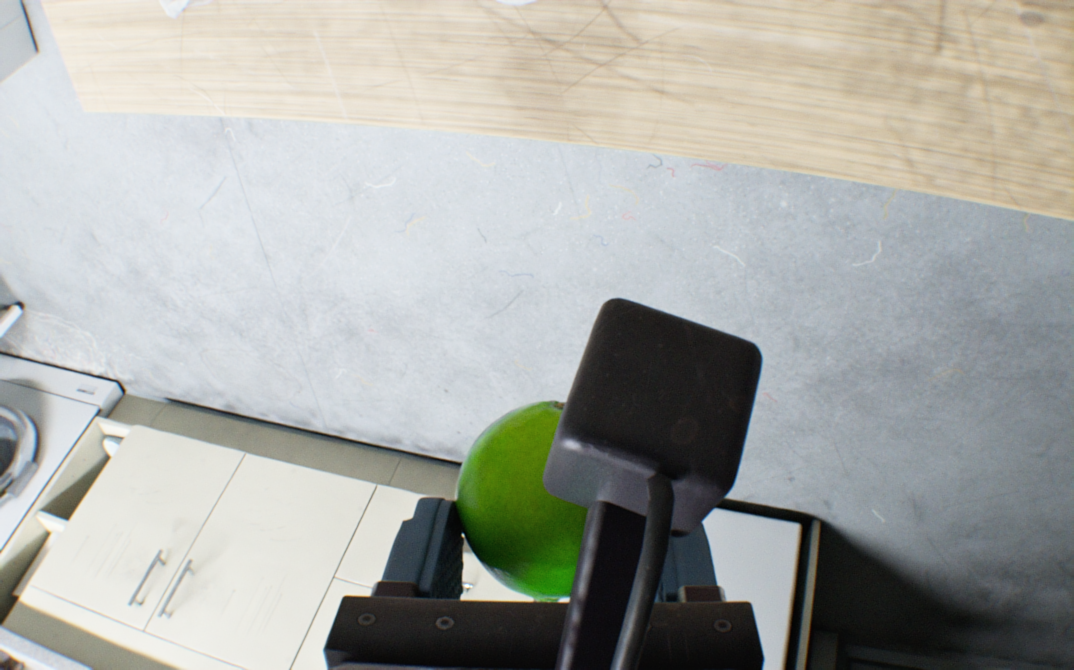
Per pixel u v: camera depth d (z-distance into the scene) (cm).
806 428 175.3
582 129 39.7
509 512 22.0
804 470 185.4
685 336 11.2
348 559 199.7
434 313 184.0
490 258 167.2
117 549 204.7
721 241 147.3
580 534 21.9
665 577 20.3
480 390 198.9
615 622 12.0
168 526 209.1
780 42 33.4
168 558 202.2
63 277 219.1
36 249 213.4
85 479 237.1
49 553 204.5
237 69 42.8
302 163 163.1
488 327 182.2
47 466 226.8
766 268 148.5
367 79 41.1
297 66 41.6
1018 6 28.6
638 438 10.4
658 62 35.9
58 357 253.6
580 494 11.8
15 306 234.5
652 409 10.6
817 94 34.5
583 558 12.0
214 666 181.0
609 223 152.1
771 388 169.9
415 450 226.4
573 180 147.5
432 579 20.7
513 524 21.9
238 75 43.1
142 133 169.5
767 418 176.7
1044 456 159.0
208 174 173.0
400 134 151.1
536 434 22.6
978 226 127.7
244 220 180.2
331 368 210.6
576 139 40.2
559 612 18.3
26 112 174.8
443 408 208.6
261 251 186.1
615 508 11.7
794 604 198.0
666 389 10.8
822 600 223.1
